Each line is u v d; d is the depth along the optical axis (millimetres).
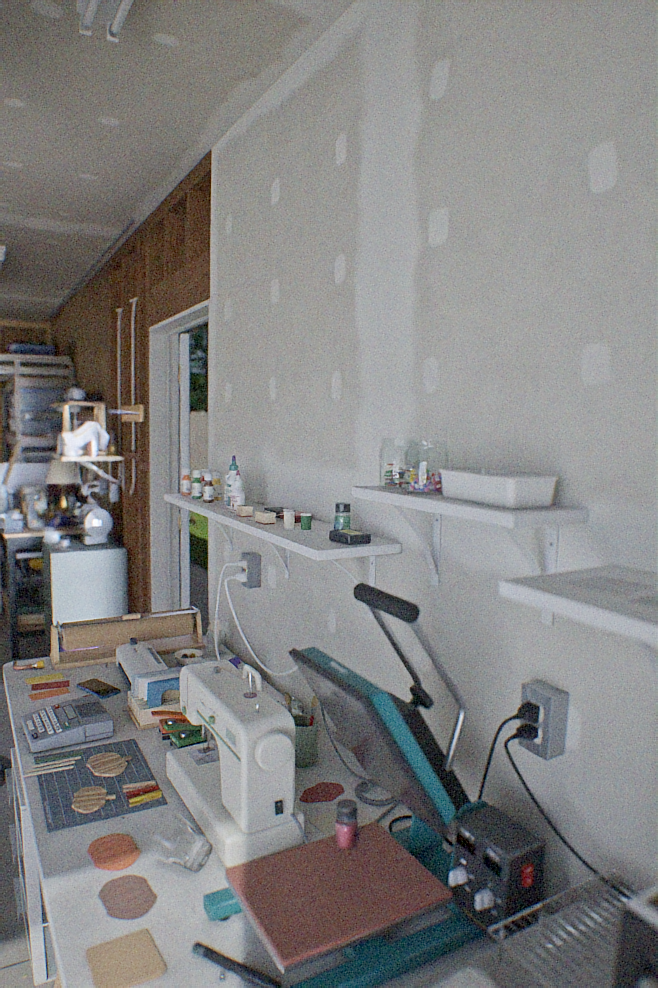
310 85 1813
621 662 1011
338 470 1753
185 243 3126
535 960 795
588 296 1040
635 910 602
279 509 1915
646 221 943
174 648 2393
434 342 1384
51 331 7027
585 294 1045
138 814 1390
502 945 850
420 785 976
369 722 930
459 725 1070
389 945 991
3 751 3084
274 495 2113
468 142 1266
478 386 1272
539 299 1129
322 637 1865
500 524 993
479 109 1234
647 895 616
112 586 4012
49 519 4874
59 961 987
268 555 2173
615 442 1008
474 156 1253
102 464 4629
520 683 1201
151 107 2182
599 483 1037
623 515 1000
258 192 2146
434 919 1100
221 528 2426
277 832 1253
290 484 2009
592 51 1005
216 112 2218
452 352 1335
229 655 2385
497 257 1213
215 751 1531
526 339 1160
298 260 1912
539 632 1157
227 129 2352
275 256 2047
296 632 2010
